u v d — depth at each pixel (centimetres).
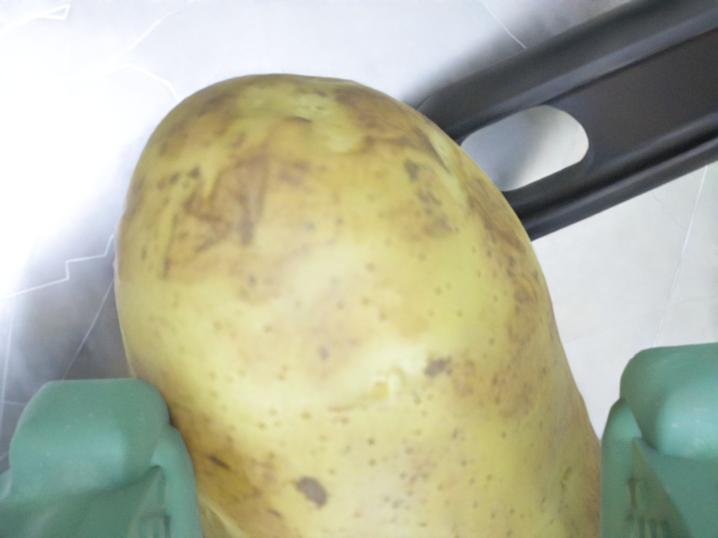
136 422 11.2
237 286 11.7
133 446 11.0
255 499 12.2
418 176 12.4
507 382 12.8
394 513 12.2
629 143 15.4
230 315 11.7
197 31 16.0
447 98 15.5
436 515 12.4
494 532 12.7
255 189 11.9
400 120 13.1
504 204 14.0
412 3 17.1
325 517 12.1
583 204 15.7
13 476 10.9
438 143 13.7
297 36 16.5
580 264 18.2
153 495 11.0
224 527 13.2
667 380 11.0
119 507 10.4
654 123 15.1
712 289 19.1
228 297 11.7
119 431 10.9
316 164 12.0
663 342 18.8
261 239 11.7
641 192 15.5
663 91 14.8
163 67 15.8
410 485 12.2
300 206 11.8
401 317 12.0
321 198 11.8
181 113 12.8
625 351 18.5
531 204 16.2
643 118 15.1
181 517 11.6
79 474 10.8
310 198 11.8
